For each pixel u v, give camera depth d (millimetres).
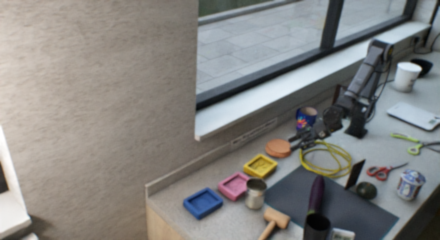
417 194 1378
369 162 1579
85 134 1059
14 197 1078
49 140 988
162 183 1357
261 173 1437
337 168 1534
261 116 1673
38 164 995
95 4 920
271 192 1389
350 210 1334
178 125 1315
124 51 1034
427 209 2418
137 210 1354
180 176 1414
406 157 1623
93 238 1257
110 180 1200
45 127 965
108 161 1161
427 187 1465
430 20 2738
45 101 935
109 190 1215
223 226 1243
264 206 1331
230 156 1562
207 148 1492
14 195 1077
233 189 1380
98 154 1122
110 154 1155
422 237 2388
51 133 984
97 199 1195
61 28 887
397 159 1607
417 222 2332
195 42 1206
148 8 1030
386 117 1900
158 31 1086
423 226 2307
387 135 1761
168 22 1097
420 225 2312
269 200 1354
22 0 803
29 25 834
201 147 1462
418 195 1423
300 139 1694
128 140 1182
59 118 982
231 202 1338
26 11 818
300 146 1526
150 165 1301
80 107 1012
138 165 1260
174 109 1268
